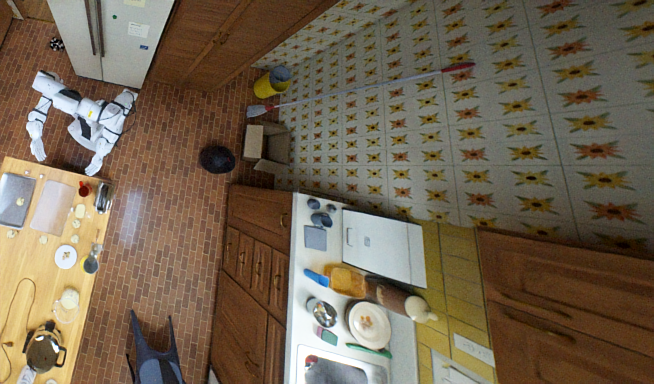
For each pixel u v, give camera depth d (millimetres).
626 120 733
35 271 1222
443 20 1245
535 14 954
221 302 1821
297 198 1312
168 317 1941
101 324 1930
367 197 1400
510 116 954
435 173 1133
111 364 1861
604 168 748
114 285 2001
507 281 729
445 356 968
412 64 1337
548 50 903
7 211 1296
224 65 1799
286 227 1370
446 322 985
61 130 2347
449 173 1086
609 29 794
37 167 1357
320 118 1870
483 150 1003
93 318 1941
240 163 2259
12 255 1241
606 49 791
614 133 746
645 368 530
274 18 1224
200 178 2224
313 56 2107
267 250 1477
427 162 1172
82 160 2271
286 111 2284
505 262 741
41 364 1035
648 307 542
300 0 1087
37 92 2451
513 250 732
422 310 993
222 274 1898
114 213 2147
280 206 1462
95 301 1971
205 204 2165
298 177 1945
